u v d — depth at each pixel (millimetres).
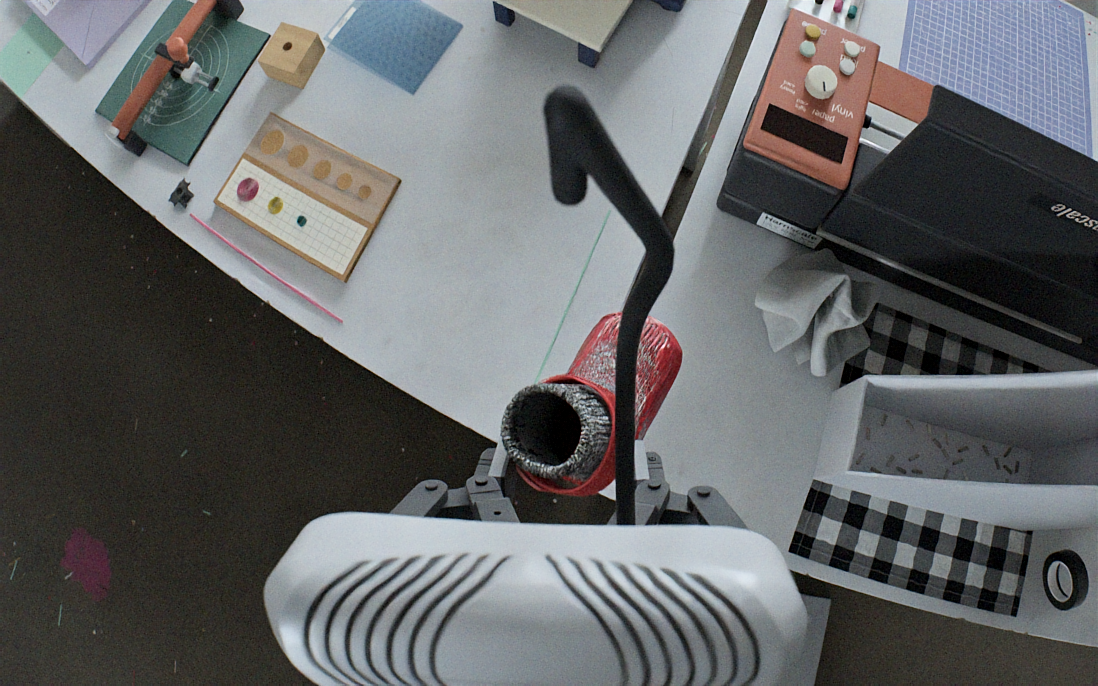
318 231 635
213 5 721
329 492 1226
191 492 1148
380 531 90
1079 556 515
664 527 100
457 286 639
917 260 635
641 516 195
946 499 501
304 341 1387
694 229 708
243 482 1192
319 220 641
